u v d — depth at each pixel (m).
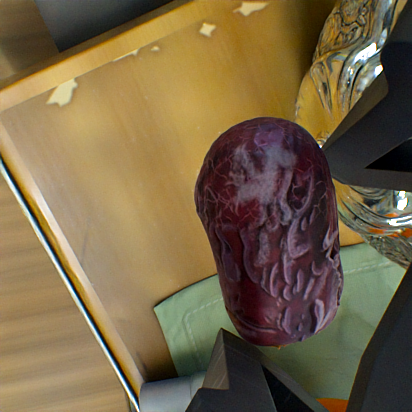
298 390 0.153
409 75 0.115
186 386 0.328
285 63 0.304
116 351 0.339
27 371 0.402
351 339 0.362
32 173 0.299
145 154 0.306
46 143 0.296
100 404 0.419
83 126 0.297
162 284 0.331
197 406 0.103
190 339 0.343
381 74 0.143
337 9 0.262
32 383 0.405
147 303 0.333
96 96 0.293
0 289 0.380
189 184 0.315
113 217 0.314
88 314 0.332
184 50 0.294
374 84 0.145
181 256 0.327
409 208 0.234
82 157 0.301
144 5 0.306
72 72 0.288
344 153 0.160
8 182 0.300
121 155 0.304
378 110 0.132
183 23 0.290
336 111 0.239
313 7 0.298
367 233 0.256
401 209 0.234
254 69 0.303
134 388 0.350
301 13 0.298
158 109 0.300
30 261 0.378
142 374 0.346
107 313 0.330
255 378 0.139
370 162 0.157
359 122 0.141
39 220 0.309
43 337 0.396
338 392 0.373
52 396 0.411
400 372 0.060
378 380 0.060
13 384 0.403
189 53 0.295
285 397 0.148
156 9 0.304
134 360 0.342
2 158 0.298
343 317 0.357
